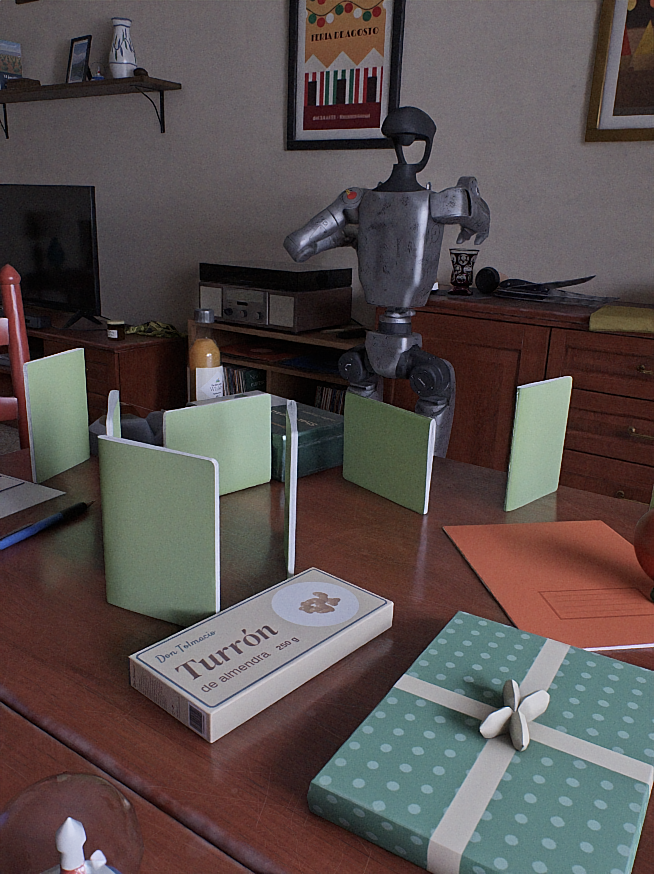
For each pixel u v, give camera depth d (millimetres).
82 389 902
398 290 1878
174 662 487
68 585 623
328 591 585
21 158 3815
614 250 2267
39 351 3739
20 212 3478
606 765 412
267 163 2937
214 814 394
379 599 576
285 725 464
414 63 2501
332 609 559
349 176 2738
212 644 508
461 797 386
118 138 3382
